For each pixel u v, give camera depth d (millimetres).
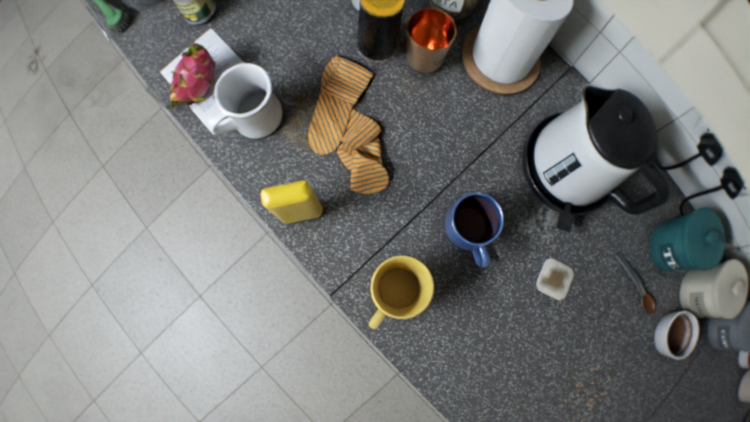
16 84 1842
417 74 860
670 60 275
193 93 803
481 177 830
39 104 1821
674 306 791
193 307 1686
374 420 1625
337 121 840
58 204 1746
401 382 1647
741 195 652
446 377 777
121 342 1662
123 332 1668
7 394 1603
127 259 1713
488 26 730
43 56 1862
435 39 839
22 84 1841
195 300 1691
